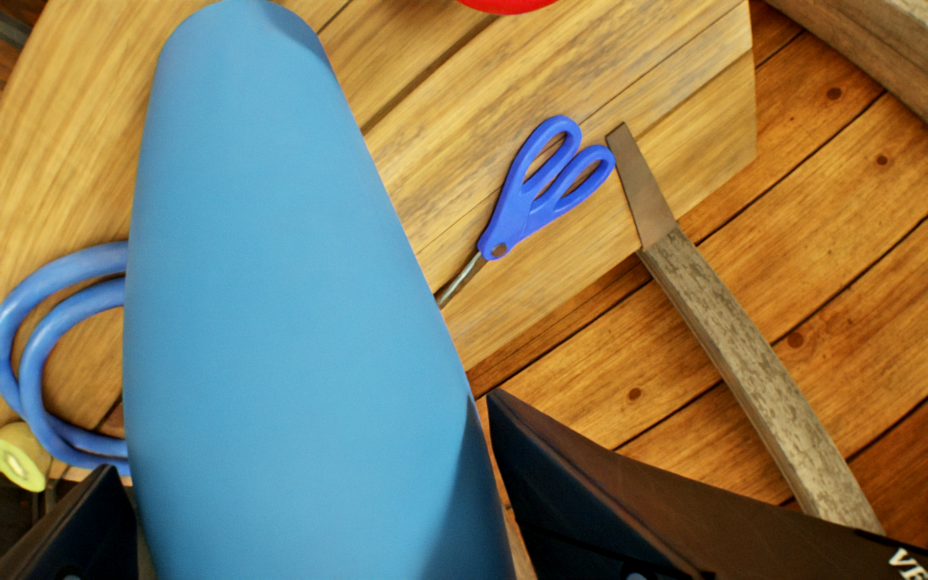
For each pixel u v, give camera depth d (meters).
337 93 0.129
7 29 0.118
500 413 0.072
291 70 0.116
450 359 0.082
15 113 0.138
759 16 0.591
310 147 0.095
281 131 0.094
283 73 0.112
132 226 0.092
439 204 0.279
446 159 0.253
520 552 0.564
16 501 1.145
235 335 0.063
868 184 0.453
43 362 0.227
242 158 0.086
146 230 0.083
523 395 0.650
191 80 0.107
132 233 0.090
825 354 0.444
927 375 0.365
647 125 0.288
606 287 0.630
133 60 0.148
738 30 0.244
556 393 0.624
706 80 0.272
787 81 0.546
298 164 0.089
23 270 0.191
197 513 0.053
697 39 0.241
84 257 0.193
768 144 0.546
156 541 0.056
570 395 0.612
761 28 0.585
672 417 0.529
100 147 0.168
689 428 0.513
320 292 0.070
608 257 0.409
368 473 0.058
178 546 0.053
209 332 0.064
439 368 0.076
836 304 0.449
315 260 0.074
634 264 0.616
